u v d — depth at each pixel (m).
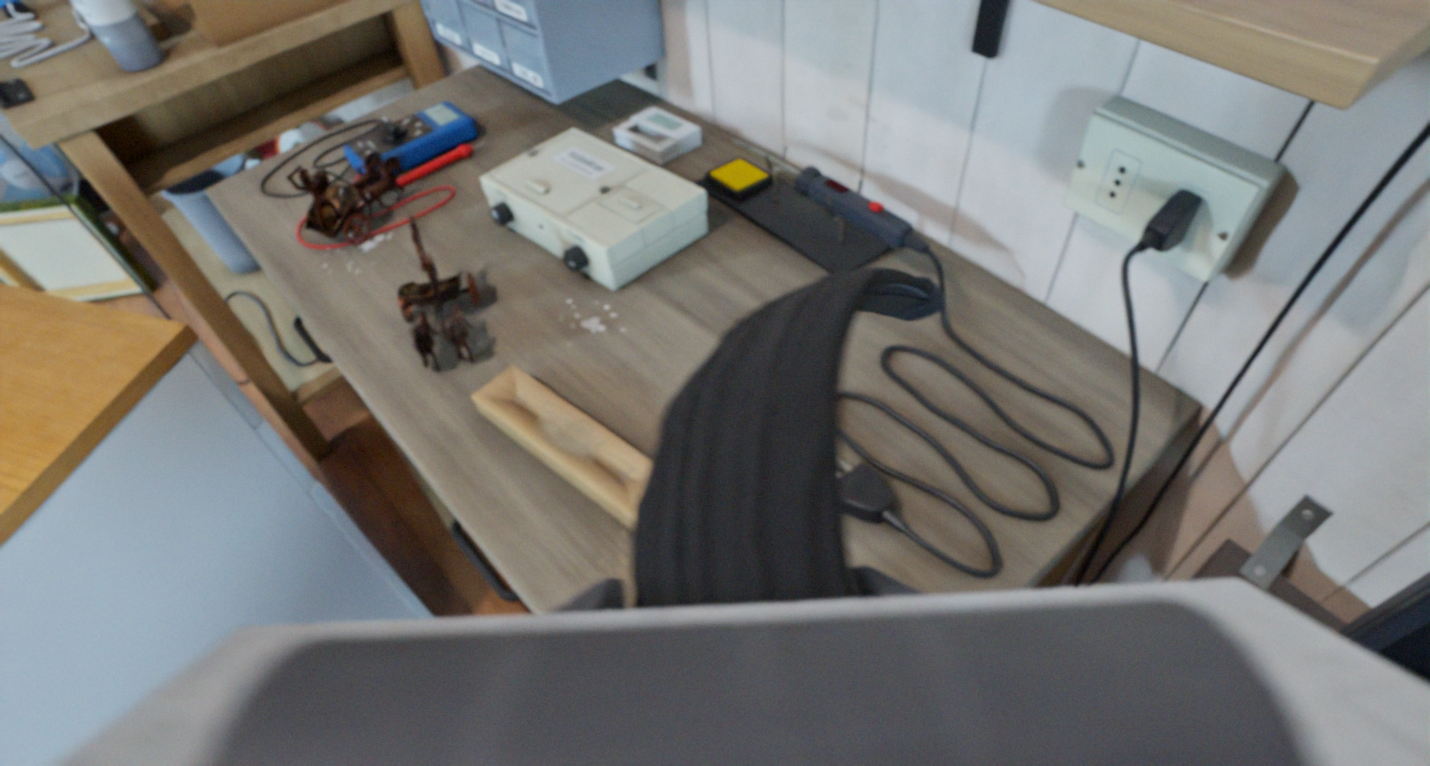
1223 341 0.512
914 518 0.512
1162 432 0.541
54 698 0.645
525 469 0.554
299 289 0.696
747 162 0.734
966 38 0.518
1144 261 0.524
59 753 0.662
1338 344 0.448
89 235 1.870
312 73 1.232
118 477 0.653
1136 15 0.286
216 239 1.634
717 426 0.136
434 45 1.189
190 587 0.765
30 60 1.010
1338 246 0.387
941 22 0.524
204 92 1.144
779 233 0.677
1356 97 0.250
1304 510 0.535
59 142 0.947
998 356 0.589
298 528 0.902
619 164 0.685
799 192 0.646
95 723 0.691
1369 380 0.445
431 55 1.196
